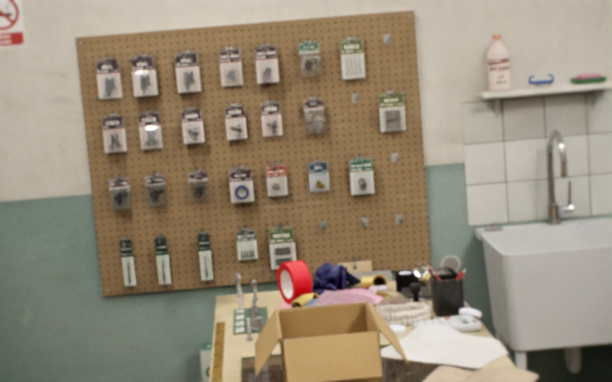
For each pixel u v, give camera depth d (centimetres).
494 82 446.0
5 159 452.1
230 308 339.4
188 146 451.5
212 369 282.5
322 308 279.3
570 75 455.4
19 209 455.0
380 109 450.5
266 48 437.6
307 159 453.9
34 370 464.3
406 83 451.1
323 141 453.1
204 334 464.8
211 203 455.0
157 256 452.0
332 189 455.9
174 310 462.9
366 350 252.2
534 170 459.9
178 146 451.4
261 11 447.6
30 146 451.7
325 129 452.5
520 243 451.4
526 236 451.2
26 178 453.4
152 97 448.3
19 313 460.9
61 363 464.3
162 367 466.1
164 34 445.1
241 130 446.9
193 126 444.8
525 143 458.2
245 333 311.2
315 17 448.7
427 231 459.6
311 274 460.4
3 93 448.5
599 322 418.2
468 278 465.4
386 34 447.9
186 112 443.6
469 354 278.1
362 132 453.2
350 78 448.6
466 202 461.0
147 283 458.5
